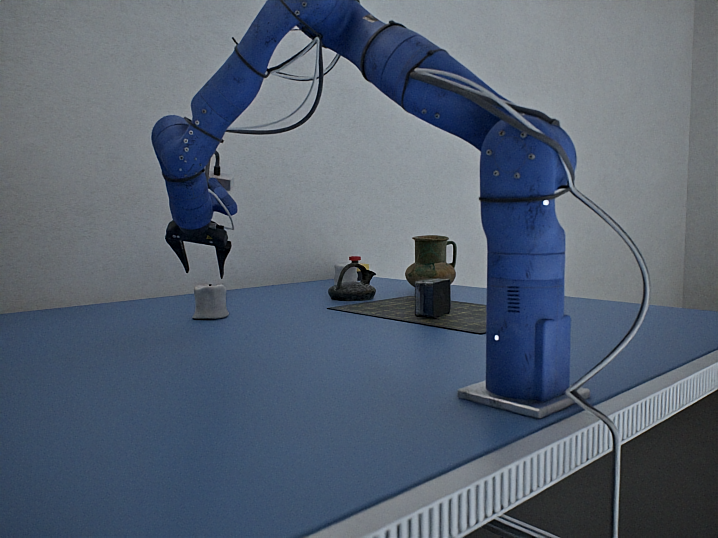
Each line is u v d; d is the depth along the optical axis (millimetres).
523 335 723
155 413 730
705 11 4273
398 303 1557
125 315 1434
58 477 556
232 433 662
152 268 1765
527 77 2983
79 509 495
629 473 2704
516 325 725
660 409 819
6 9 1478
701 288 4420
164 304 1600
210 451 612
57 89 1565
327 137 2169
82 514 487
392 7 2343
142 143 1722
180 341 1138
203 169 1060
